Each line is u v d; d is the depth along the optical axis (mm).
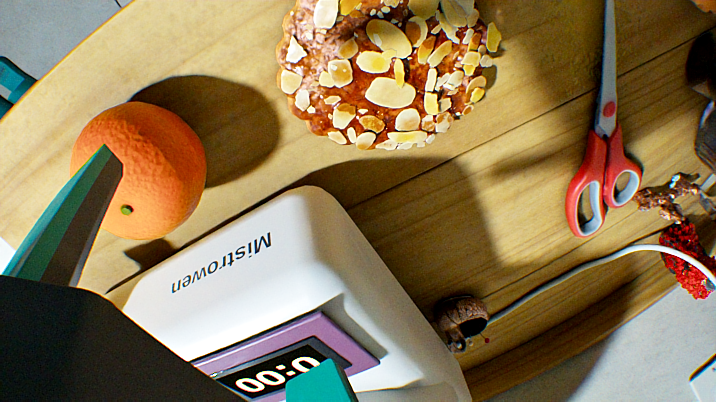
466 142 227
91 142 144
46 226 51
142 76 170
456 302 311
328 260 167
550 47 196
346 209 244
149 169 149
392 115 191
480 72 189
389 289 214
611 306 391
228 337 167
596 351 385
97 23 866
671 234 336
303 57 168
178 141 158
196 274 193
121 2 850
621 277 383
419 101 189
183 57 170
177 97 181
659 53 206
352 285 167
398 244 269
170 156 154
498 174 247
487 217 270
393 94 182
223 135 198
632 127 243
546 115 225
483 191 254
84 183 69
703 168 298
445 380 255
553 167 252
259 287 169
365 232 257
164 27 159
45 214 72
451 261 292
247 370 171
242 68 179
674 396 297
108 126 146
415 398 220
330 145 213
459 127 220
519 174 250
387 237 263
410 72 178
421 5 159
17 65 861
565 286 358
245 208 229
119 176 88
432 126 200
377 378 206
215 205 224
